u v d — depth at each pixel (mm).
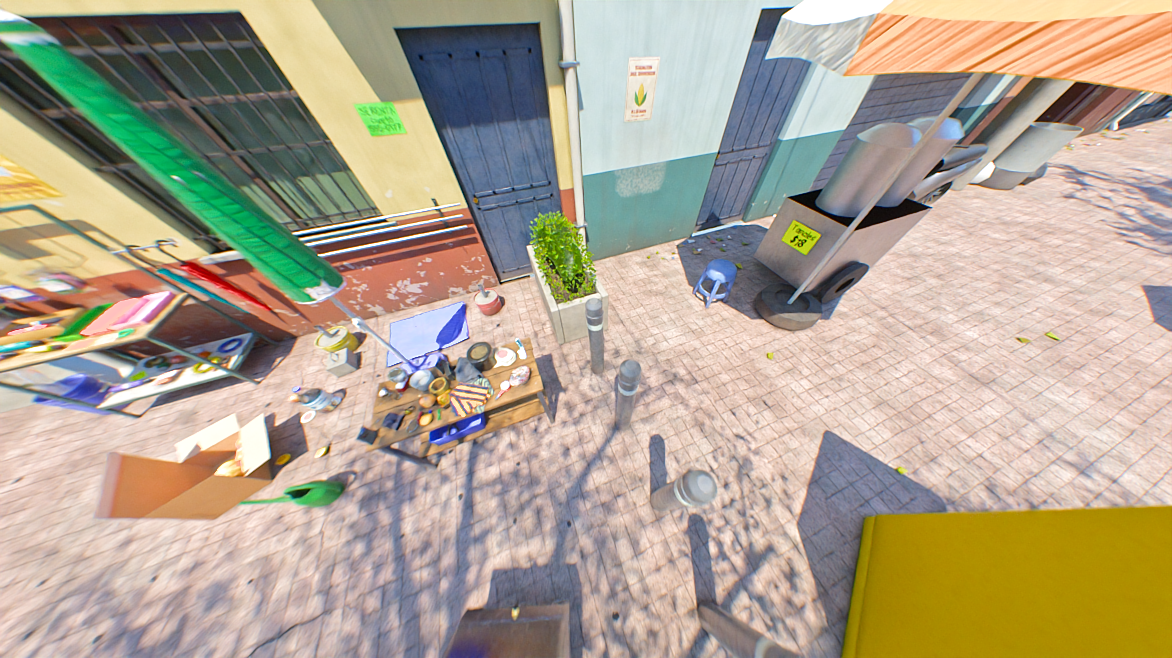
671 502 1286
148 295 1976
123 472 1504
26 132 1375
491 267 2968
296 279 1311
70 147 1487
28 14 1174
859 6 1066
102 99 814
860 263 2515
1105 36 711
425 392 1560
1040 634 820
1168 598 684
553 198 2729
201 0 1291
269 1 1356
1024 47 791
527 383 1581
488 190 2450
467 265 2843
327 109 1690
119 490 1444
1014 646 850
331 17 1455
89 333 1752
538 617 1172
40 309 1880
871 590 1332
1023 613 873
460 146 2136
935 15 868
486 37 1763
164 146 920
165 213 1815
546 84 2037
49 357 1665
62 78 765
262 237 1171
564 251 2013
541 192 2640
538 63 1948
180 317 2227
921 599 1133
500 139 2193
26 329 1769
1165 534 740
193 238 1926
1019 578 926
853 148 2016
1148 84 703
